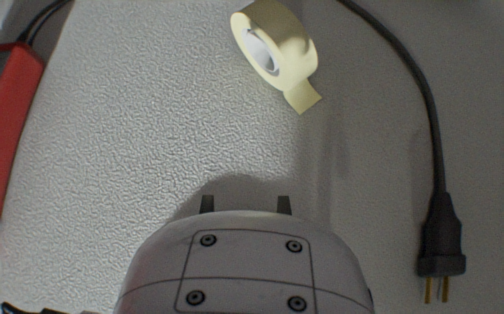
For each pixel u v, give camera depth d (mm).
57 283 183
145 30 233
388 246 179
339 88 209
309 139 201
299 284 71
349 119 203
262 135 203
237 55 220
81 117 215
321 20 226
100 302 179
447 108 201
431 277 161
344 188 191
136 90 218
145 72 222
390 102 205
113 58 228
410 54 214
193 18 233
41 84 227
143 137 208
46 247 190
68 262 187
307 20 226
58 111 219
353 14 226
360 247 181
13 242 192
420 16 224
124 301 73
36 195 201
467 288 166
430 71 210
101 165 204
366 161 195
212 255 77
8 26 255
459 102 202
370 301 80
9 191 203
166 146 205
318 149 199
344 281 77
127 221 193
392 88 207
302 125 203
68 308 178
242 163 199
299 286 70
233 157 200
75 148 209
